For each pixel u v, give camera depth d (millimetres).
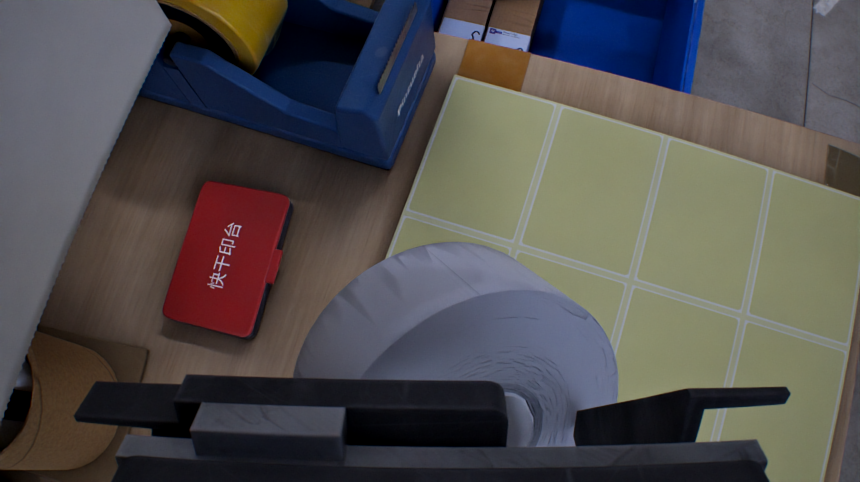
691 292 408
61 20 226
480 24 1135
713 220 421
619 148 439
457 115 453
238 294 416
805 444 375
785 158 436
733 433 381
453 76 462
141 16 271
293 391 105
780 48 1356
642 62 1180
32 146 225
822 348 392
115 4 253
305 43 461
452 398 104
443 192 437
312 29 465
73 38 234
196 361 420
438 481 95
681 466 96
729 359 394
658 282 411
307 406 102
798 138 440
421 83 449
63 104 236
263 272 419
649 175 432
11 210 220
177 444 101
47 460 353
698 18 870
